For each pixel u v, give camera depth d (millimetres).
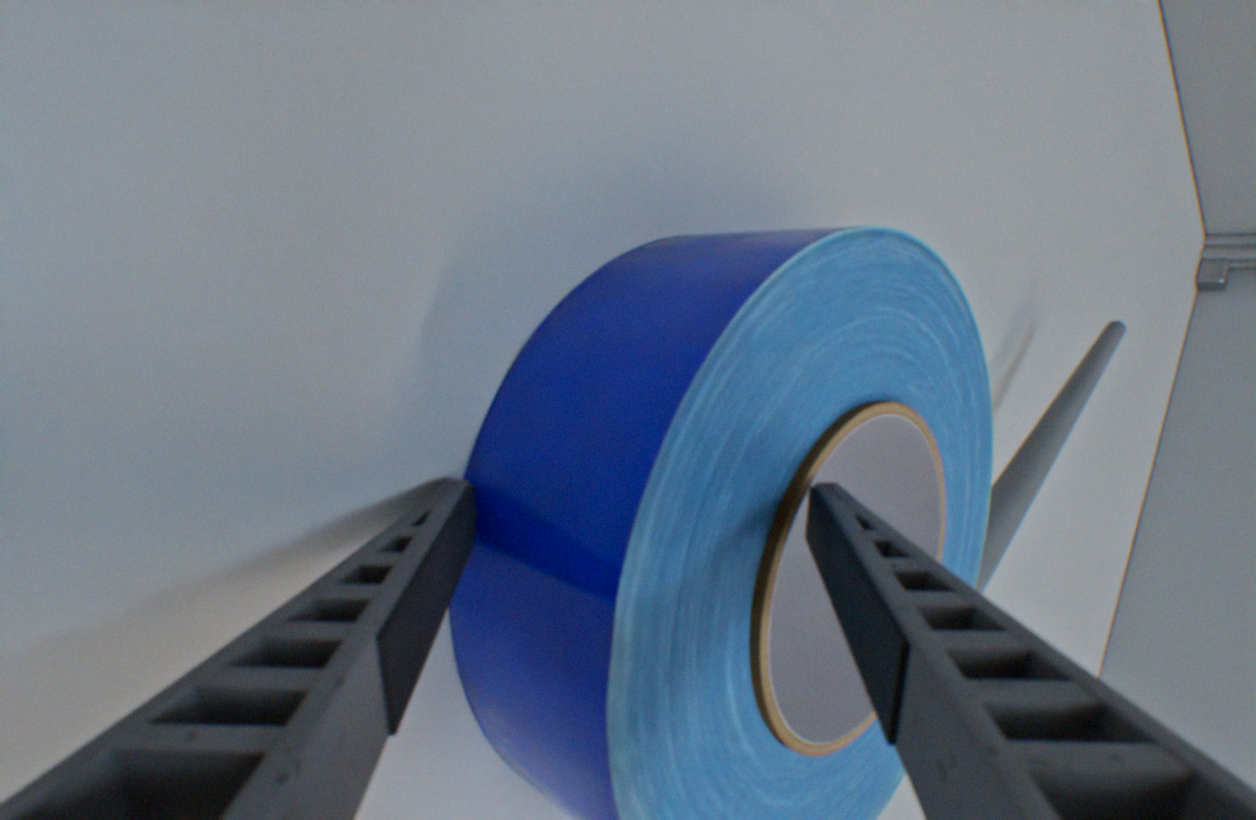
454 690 145
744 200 184
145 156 98
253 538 115
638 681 112
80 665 101
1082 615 483
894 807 309
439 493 126
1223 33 407
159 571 106
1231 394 547
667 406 111
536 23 136
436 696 142
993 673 83
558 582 116
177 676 110
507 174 137
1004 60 277
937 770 76
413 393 130
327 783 72
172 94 99
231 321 108
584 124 147
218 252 106
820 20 195
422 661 101
